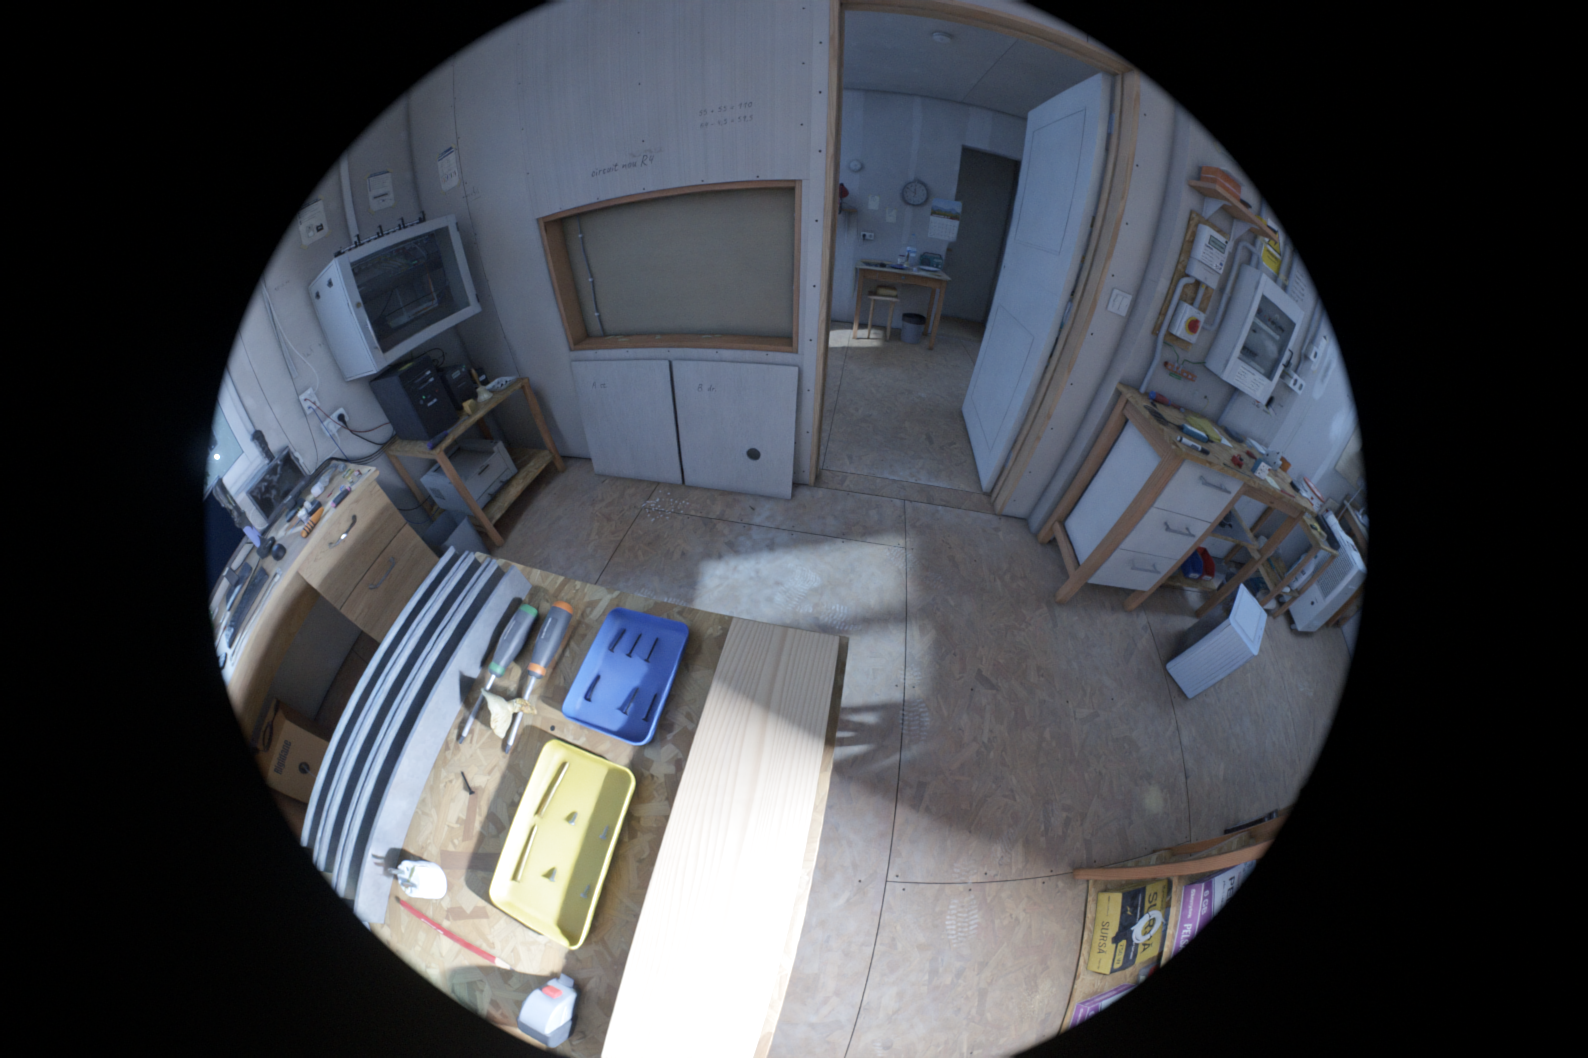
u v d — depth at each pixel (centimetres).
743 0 40.5
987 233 346.8
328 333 72.2
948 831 82.1
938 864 75.6
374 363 82.6
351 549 75.0
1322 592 78.8
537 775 29.0
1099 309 93.2
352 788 20.7
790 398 147.4
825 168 85.2
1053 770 90.3
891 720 107.3
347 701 88.8
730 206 108.2
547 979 14.7
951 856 76.8
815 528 164.8
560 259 123.2
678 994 14.7
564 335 144.3
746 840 25.0
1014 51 78.5
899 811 87.7
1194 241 54.4
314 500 66.7
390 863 17.2
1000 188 300.2
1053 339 119.1
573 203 99.3
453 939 14.0
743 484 177.5
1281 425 75.9
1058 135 80.0
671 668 40.2
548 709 35.7
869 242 315.1
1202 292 63.0
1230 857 21.2
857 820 86.6
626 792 30.3
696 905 20.8
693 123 77.2
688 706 37.4
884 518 169.4
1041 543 158.9
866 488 183.9
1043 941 51.7
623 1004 13.0
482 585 42.7
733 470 173.8
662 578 145.1
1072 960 43.3
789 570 148.7
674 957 17.2
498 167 84.2
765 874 23.0
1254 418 82.4
